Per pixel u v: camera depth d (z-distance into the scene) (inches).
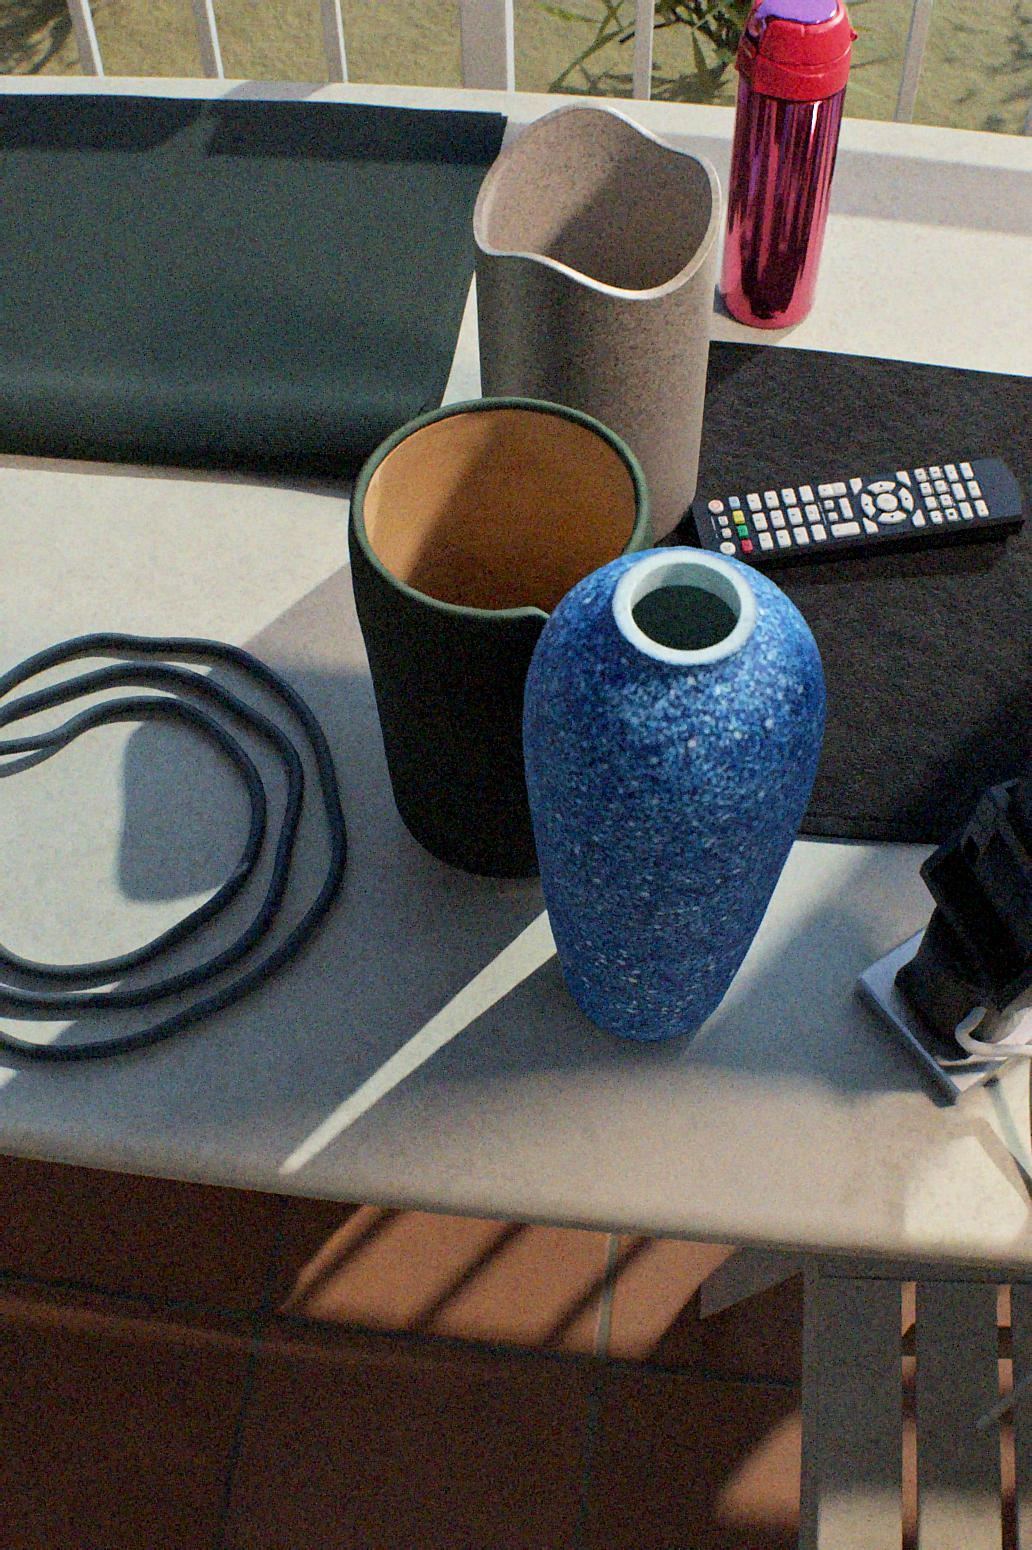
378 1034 32.92
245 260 44.61
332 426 40.30
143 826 35.45
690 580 24.34
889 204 46.19
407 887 34.66
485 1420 55.76
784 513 38.96
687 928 27.11
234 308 43.58
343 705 37.08
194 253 44.81
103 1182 60.28
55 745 36.56
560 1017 33.10
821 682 24.72
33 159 47.27
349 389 41.54
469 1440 55.39
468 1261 58.79
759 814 24.53
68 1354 56.84
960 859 30.93
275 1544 53.45
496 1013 33.15
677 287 32.76
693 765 23.51
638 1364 56.78
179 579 39.01
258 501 40.27
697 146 47.55
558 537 32.25
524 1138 31.76
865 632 37.91
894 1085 32.27
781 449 40.90
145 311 43.58
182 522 39.94
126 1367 56.63
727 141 47.68
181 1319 57.59
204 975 33.32
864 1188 31.17
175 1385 56.32
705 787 23.72
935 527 38.49
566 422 29.54
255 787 35.59
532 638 27.40
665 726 23.34
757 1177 31.31
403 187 46.10
